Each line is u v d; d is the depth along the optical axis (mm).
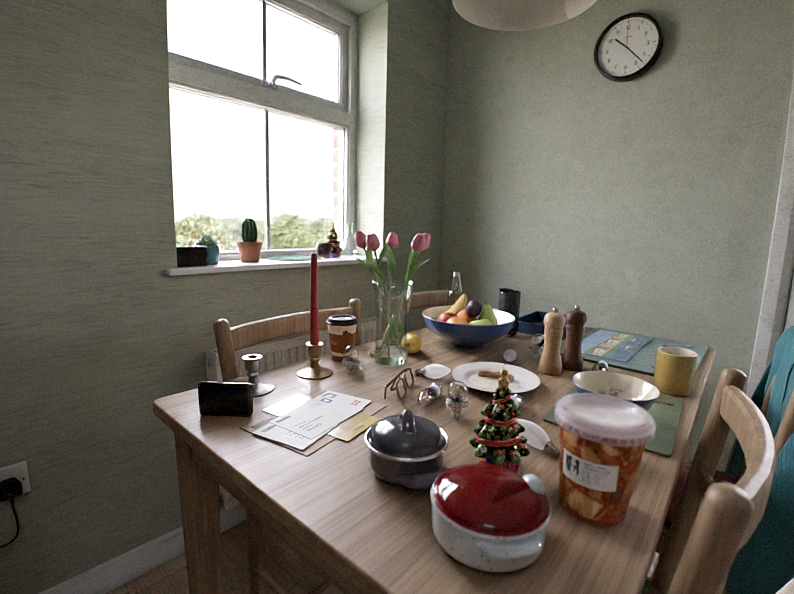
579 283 1834
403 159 1978
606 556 449
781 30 1298
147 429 1246
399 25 1844
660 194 1591
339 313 1270
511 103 1950
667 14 1504
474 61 2051
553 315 1020
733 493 353
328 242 1830
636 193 1646
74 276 1059
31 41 928
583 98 1737
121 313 1155
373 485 572
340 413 783
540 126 1872
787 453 697
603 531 488
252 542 1057
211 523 861
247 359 866
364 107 1929
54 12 952
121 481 1204
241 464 612
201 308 1330
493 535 410
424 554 449
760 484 409
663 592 759
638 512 522
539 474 606
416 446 560
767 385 1064
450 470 513
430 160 2137
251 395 766
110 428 1166
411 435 573
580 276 1828
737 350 1479
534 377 965
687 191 1531
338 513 512
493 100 2008
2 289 950
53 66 967
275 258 1648
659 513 520
